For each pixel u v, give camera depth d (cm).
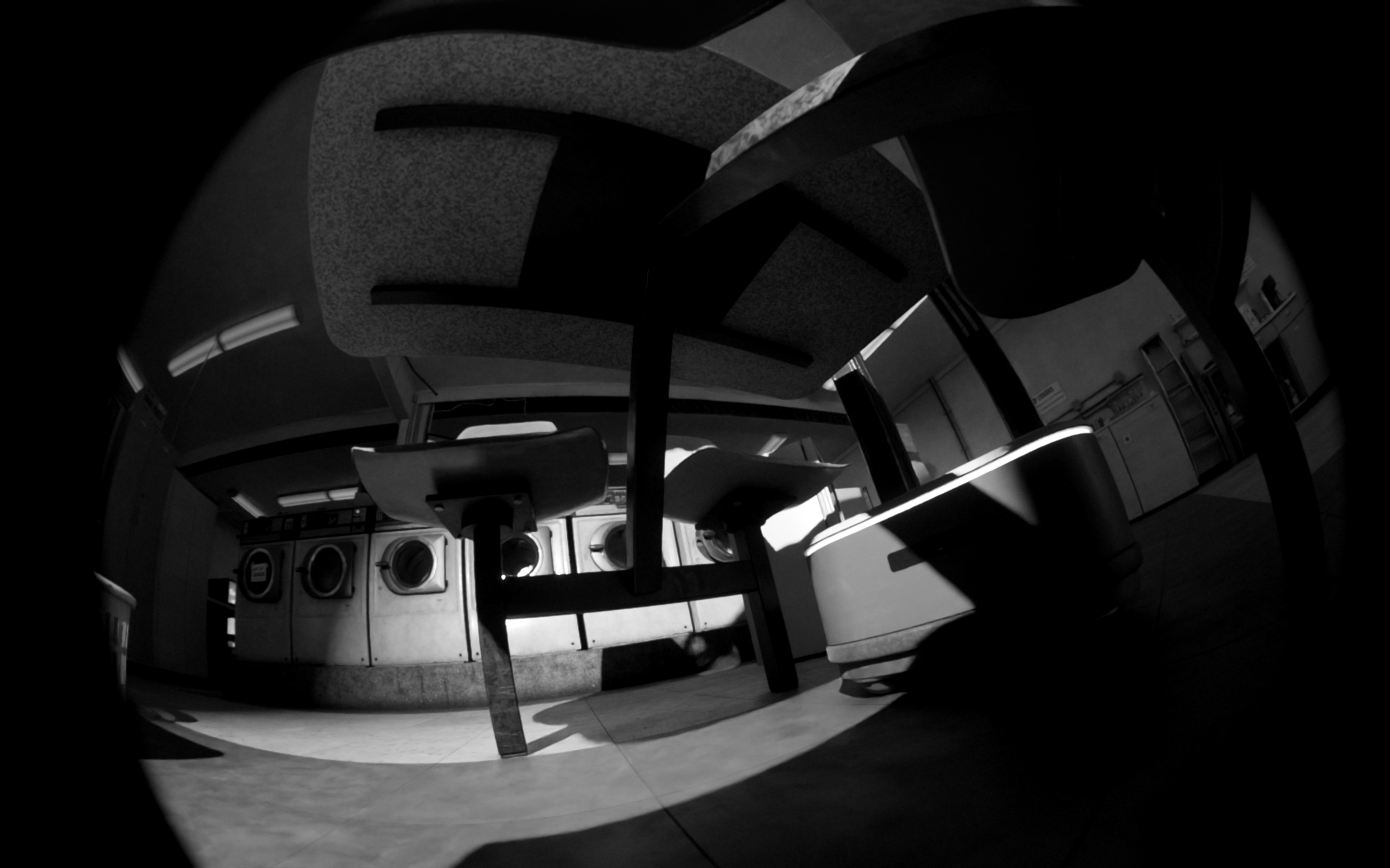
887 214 48.0
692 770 35.7
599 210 40.7
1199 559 28.0
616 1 6.4
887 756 26.6
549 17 6.0
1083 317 270.8
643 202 41.3
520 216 37.7
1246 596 10.4
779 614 84.4
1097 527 27.8
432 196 28.3
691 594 75.4
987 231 27.5
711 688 116.7
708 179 28.6
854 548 49.3
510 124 22.9
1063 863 6.6
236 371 138.6
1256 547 13.7
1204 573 22.4
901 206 46.2
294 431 248.1
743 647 235.8
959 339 72.3
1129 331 221.6
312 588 144.7
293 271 117.9
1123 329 228.0
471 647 184.6
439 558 191.3
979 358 69.1
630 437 61.5
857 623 48.2
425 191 27.0
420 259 36.4
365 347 44.9
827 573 52.7
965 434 460.9
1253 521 19.3
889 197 44.6
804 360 82.1
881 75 9.9
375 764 35.8
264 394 188.7
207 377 107.2
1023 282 35.5
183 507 81.1
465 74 14.0
